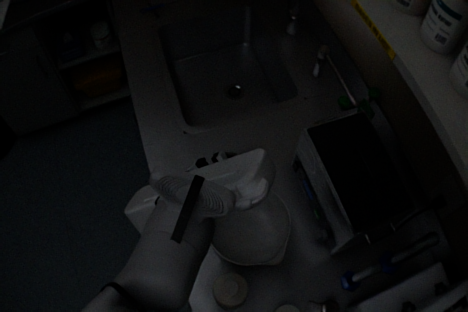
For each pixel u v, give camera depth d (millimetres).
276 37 1245
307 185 933
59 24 1828
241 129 1081
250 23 1386
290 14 1198
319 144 834
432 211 881
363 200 777
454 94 446
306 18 1273
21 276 1685
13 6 1350
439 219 864
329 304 807
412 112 876
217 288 749
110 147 2049
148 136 1063
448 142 421
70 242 1795
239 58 1461
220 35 1410
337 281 893
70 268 1733
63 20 1842
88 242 1802
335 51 1153
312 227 956
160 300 334
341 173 804
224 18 1337
